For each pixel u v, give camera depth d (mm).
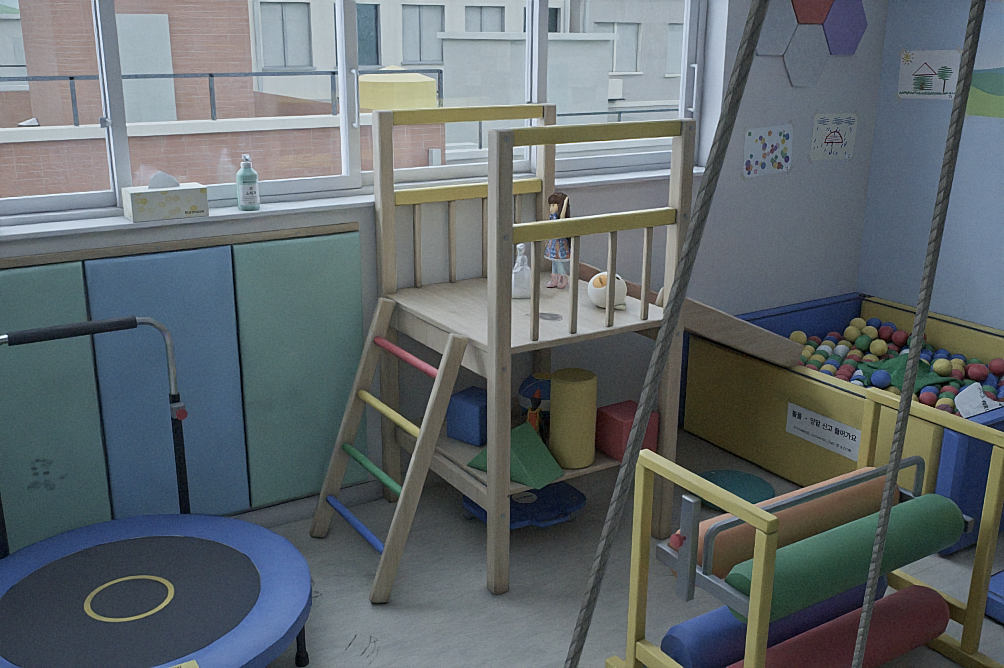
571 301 2973
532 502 3504
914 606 2656
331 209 3305
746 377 3956
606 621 2951
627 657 2608
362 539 3418
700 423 4229
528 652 2801
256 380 3294
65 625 2544
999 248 4250
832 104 4494
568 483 3851
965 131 4301
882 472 2636
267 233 3209
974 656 2713
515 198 3661
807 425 3723
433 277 3603
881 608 2633
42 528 3037
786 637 2657
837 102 4508
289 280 3266
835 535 2437
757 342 3641
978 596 2671
